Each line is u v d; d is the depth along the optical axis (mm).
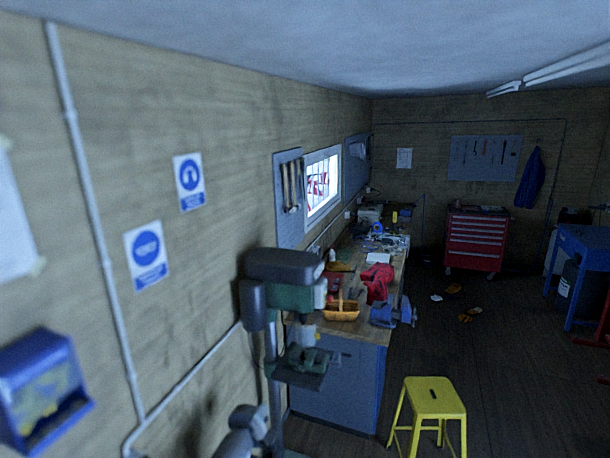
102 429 984
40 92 750
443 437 2164
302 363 1694
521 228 4597
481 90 3706
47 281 800
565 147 4140
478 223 4165
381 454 2203
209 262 1413
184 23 809
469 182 4666
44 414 741
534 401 2562
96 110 879
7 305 726
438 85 2847
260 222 1824
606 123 3925
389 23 874
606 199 3805
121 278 1000
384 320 2117
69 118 795
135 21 780
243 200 1632
